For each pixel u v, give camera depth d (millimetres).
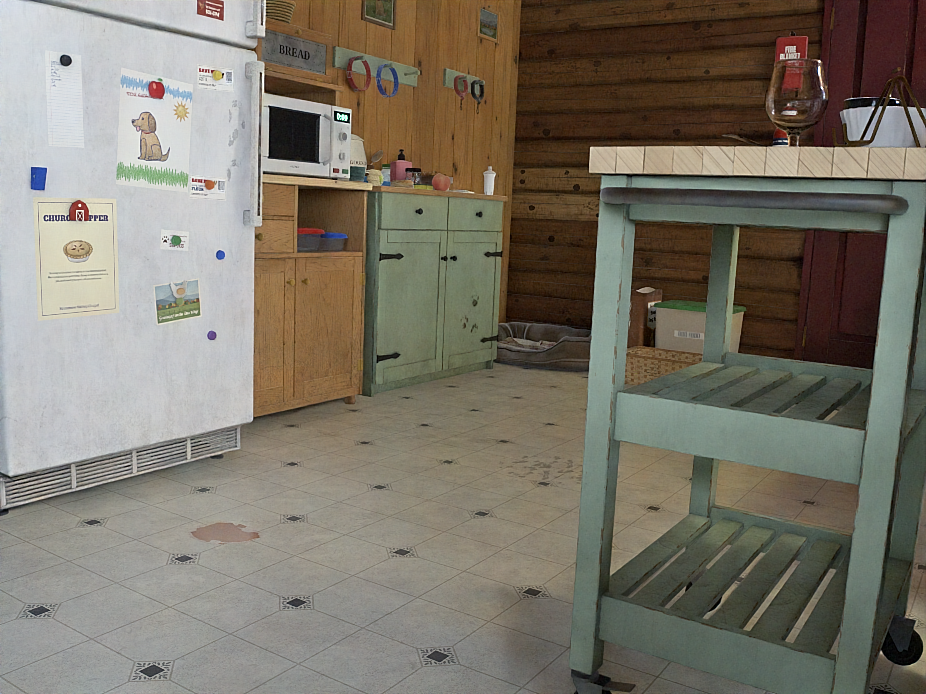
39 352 1955
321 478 2453
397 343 3654
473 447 2859
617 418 1200
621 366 1202
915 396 1359
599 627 1250
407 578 1800
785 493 2489
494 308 4270
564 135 4916
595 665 1258
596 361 1197
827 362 4239
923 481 1438
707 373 1516
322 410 3295
